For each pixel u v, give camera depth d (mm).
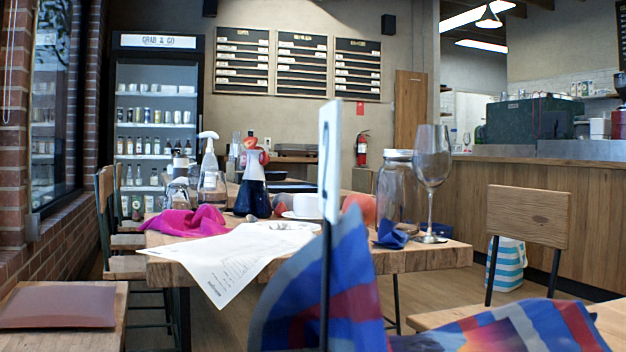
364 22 5632
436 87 5973
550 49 6318
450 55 8884
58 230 2387
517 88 7055
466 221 4412
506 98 4128
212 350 2276
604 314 486
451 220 4648
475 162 4284
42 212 2370
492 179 4051
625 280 2671
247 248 874
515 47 7049
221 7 5124
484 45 7941
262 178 1279
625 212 2697
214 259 775
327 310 322
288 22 5358
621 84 4960
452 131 8548
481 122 11008
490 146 4074
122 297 1505
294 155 5468
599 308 508
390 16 5609
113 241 2438
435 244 946
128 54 4248
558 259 1236
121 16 4810
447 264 914
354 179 3035
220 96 5183
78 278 2959
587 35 5619
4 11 1551
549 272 3363
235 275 772
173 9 4970
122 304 1434
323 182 326
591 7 5499
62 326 1147
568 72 6009
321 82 5501
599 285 2885
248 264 784
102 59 4394
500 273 3303
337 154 284
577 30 5785
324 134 324
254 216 1219
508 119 4028
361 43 5622
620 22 5042
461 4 7072
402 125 5743
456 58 8928
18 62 1584
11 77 1580
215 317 2758
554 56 6250
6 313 1150
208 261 767
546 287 3380
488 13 4330
